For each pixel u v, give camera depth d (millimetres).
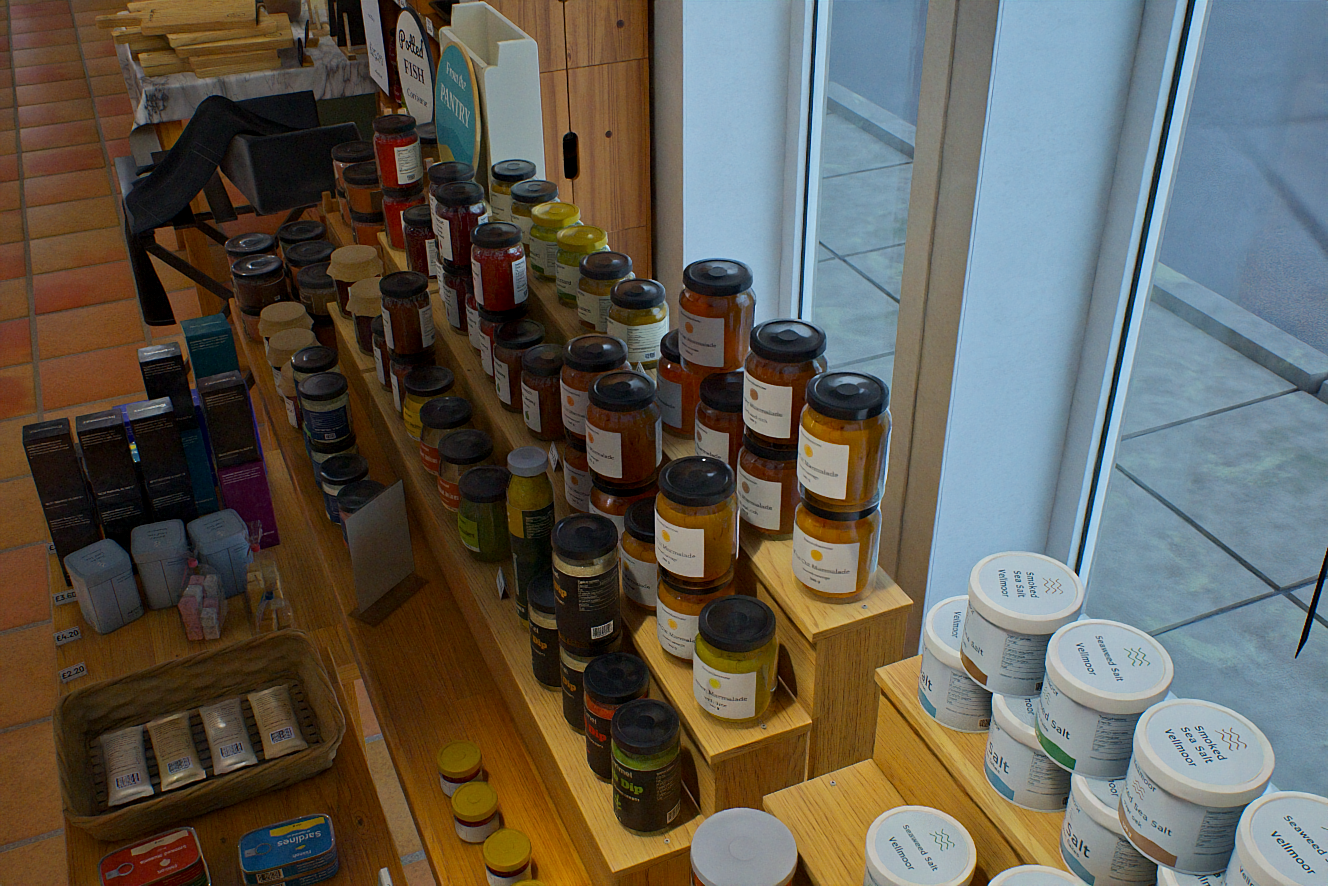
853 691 1194
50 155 5106
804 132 2619
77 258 4297
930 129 1799
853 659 1172
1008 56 1649
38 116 5498
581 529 1216
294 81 3492
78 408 3496
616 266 1545
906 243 1919
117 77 5940
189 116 3424
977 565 961
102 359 3721
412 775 1414
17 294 4078
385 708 1500
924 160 1829
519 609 1433
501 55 1804
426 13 2833
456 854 1324
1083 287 1903
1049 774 935
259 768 1580
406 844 2257
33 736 2482
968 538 2074
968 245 1778
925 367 1961
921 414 2001
